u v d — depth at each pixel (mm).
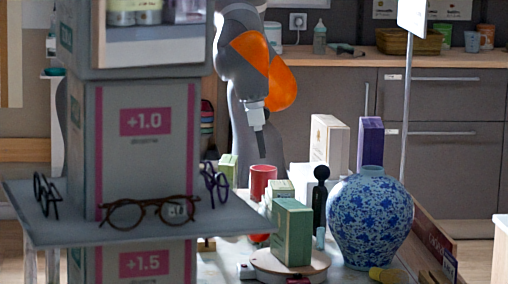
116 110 1523
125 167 1545
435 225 3094
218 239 3193
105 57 1488
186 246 1599
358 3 5832
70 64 1541
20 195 1657
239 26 3622
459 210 5700
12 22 5673
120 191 1550
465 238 5807
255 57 3492
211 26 1528
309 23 5830
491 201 5710
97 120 1518
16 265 5240
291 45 5788
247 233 1534
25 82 5749
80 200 1580
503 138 5647
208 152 5884
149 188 1563
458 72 5538
